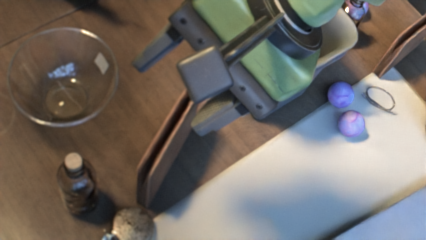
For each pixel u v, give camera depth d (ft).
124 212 1.577
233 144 1.966
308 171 2.070
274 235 1.859
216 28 1.050
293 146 2.093
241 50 0.837
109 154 1.691
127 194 1.658
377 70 2.472
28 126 1.571
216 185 1.845
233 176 1.897
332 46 2.016
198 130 1.222
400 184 2.256
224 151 1.932
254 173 1.948
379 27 2.693
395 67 2.603
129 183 1.680
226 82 0.829
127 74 1.875
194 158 1.855
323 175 2.095
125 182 1.674
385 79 2.529
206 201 1.795
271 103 1.158
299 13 1.059
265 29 0.916
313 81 2.312
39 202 1.476
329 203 2.044
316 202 2.018
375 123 2.362
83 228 1.520
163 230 1.663
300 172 2.050
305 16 1.066
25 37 1.709
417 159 2.375
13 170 1.473
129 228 1.556
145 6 2.063
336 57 1.899
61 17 1.837
